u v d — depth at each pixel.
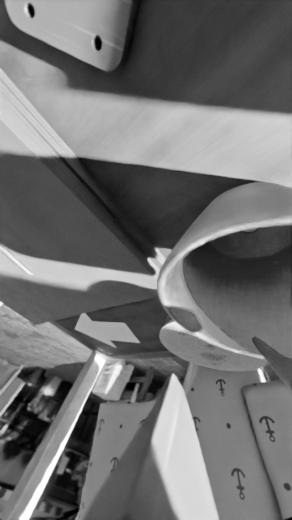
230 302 0.147
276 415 0.228
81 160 0.172
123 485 0.069
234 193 0.123
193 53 0.113
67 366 3.235
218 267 0.171
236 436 0.236
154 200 0.177
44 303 0.285
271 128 0.123
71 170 0.163
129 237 0.189
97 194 0.171
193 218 0.177
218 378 0.291
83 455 3.757
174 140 0.142
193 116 0.130
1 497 6.000
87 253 0.188
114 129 0.149
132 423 0.326
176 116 0.133
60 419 0.382
